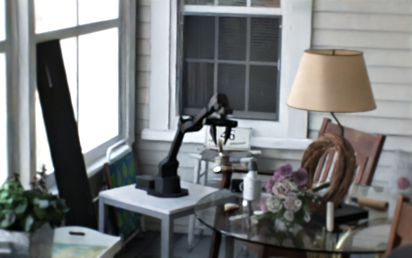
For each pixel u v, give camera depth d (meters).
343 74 3.862
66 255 4.391
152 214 4.439
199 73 6.196
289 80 6.013
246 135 6.090
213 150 6.076
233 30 6.100
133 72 6.210
